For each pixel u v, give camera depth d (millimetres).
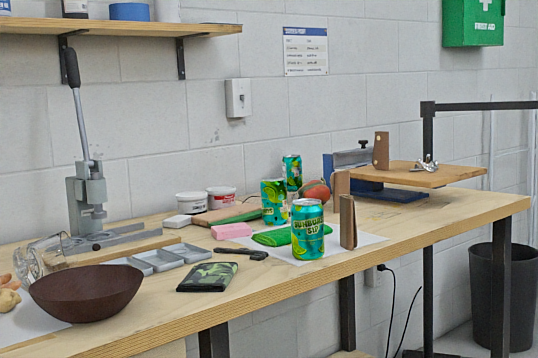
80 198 1269
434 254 2618
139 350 856
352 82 2154
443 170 1623
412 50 2378
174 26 1458
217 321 947
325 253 1192
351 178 1816
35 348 811
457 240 2737
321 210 1141
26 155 1403
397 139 2364
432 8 2444
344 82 2125
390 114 2320
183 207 1565
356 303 2282
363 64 2186
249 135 1853
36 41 1395
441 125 2565
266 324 1974
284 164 1869
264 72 1871
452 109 2089
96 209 1267
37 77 1404
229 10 1759
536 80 3126
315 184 1618
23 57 1379
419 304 2574
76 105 1279
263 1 1843
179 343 932
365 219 1467
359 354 2183
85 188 1271
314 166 2060
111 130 1542
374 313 2364
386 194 1708
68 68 1271
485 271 2496
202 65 1713
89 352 804
